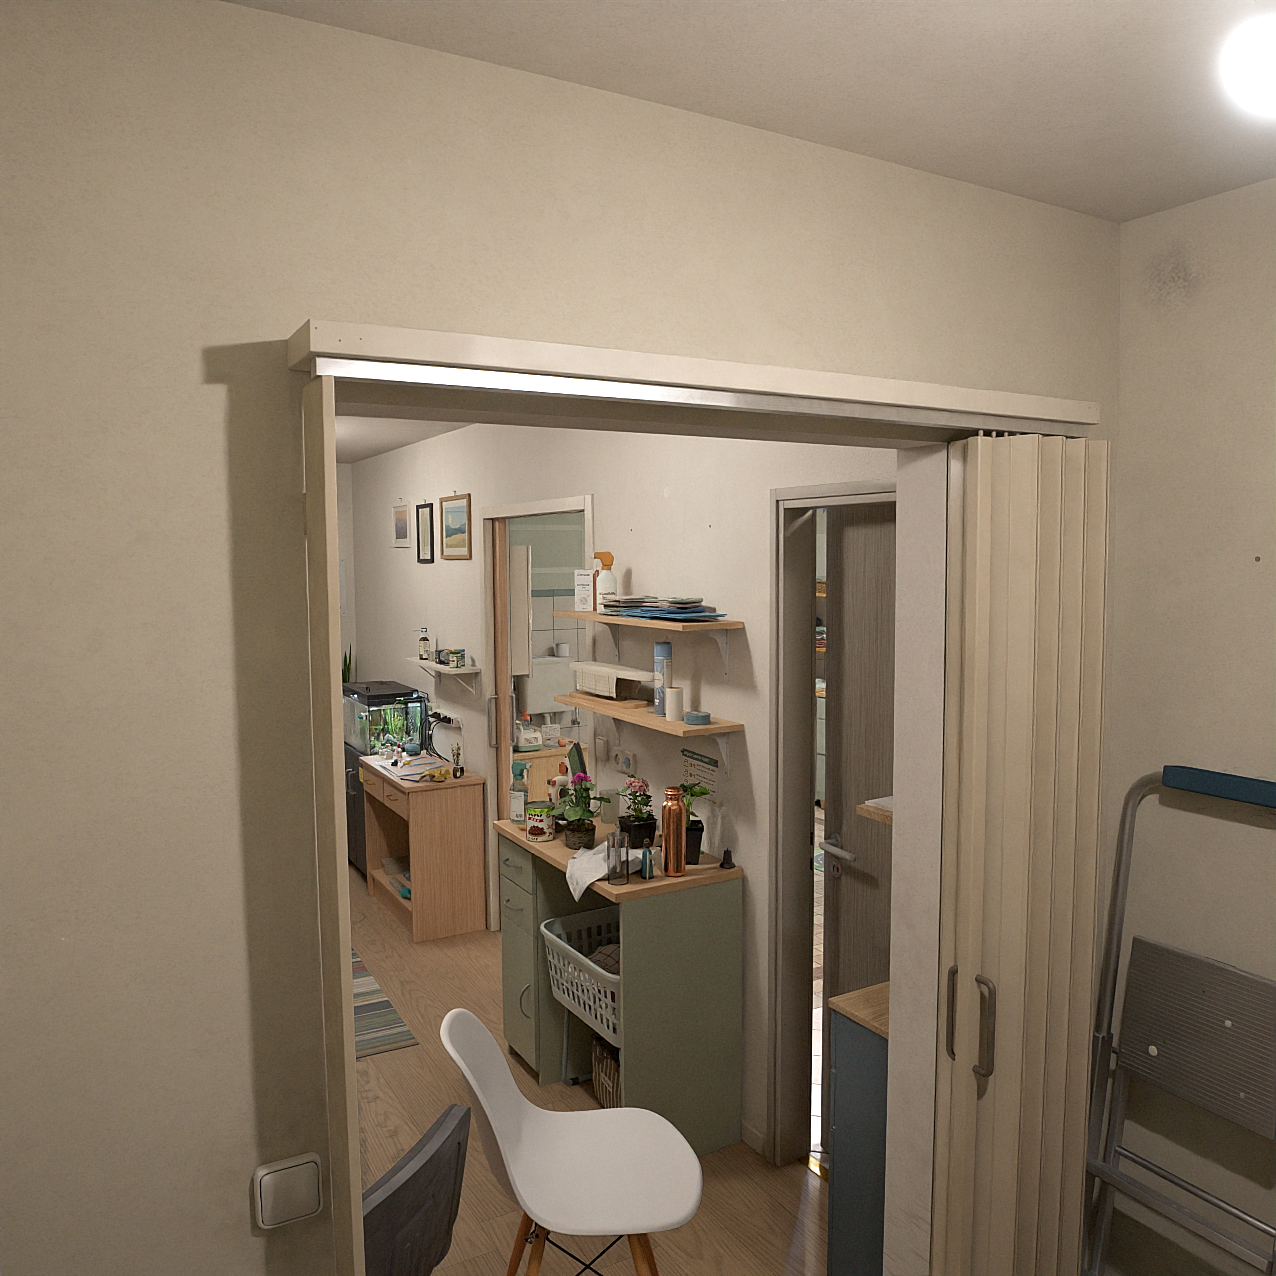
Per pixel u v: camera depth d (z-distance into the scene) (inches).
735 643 122.56
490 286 51.63
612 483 147.31
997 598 65.66
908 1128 74.10
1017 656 64.80
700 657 129.31
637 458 140.81
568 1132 95.57
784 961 117.46
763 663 117.90
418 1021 157.87
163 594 44.90
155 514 44.53
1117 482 77.63
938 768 70.26
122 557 43.98
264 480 46.75
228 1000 47.29
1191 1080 70.00
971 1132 67.78
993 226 69.38
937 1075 70.99
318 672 46.25
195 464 45.23
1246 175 65.92
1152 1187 77.07
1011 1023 66.37
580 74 52.26
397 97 48.66
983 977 66.51
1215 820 71.94
